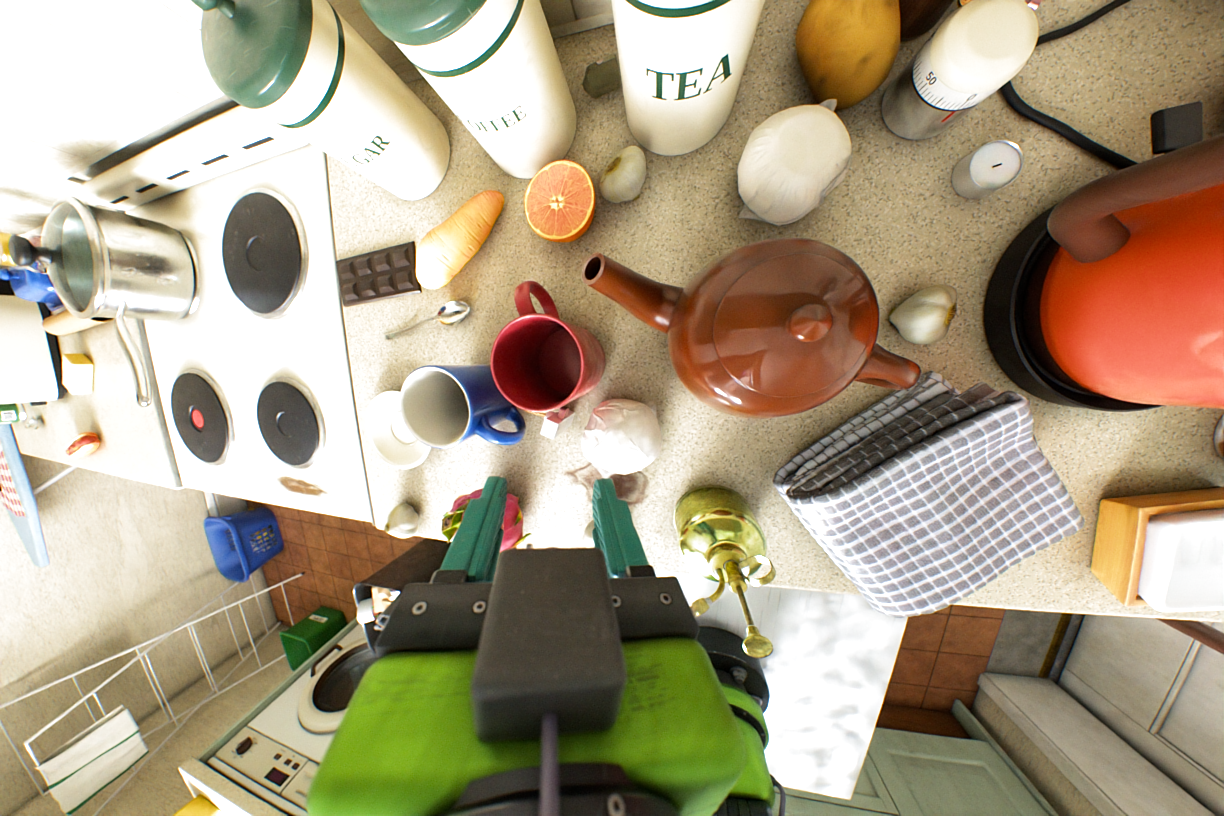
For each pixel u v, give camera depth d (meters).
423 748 0.054
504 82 0.190
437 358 0.352
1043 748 0.854
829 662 0.435
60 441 0.661
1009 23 0.155
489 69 0.178
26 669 1.096
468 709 0.061
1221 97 0.172
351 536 1.744
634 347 0.299
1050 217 0.160
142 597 1.472
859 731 0.442
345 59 0.194
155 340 0.494
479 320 0.332
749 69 0.238
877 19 0.177
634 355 0.300
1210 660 0.692
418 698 0.062
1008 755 0.958
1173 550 0.185
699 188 0.262
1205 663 0.699
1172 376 0.149
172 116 0.316
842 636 0.424
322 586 1.900
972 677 1.092
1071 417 0.226
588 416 0.322
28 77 0.246
